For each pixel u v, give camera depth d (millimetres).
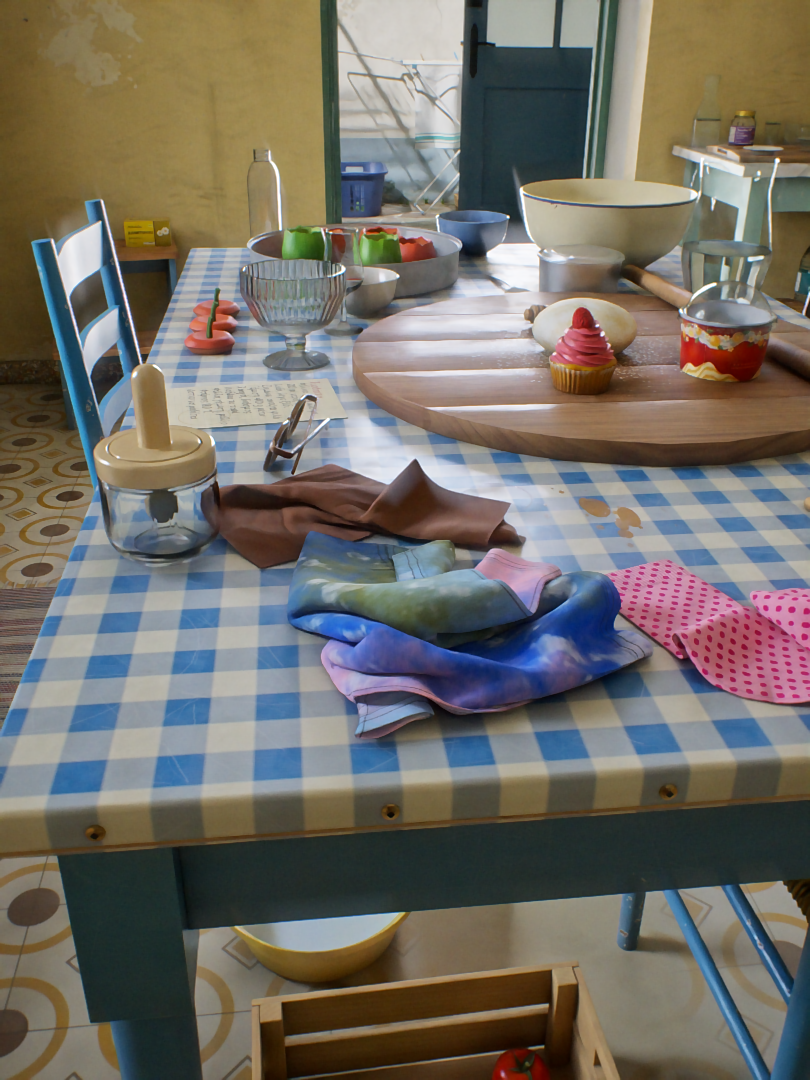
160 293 3378
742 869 634
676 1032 1249
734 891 1021
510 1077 1128
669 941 1373
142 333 3153
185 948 588
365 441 933
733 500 824
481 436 920
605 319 1068
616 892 631
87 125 3125
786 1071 914
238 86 3124
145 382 665
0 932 1376
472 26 5155
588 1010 1104
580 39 5169
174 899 566
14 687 1873
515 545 749
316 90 3154
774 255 3560
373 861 596
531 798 523
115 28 3016
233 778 515
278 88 3140
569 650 588
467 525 753
